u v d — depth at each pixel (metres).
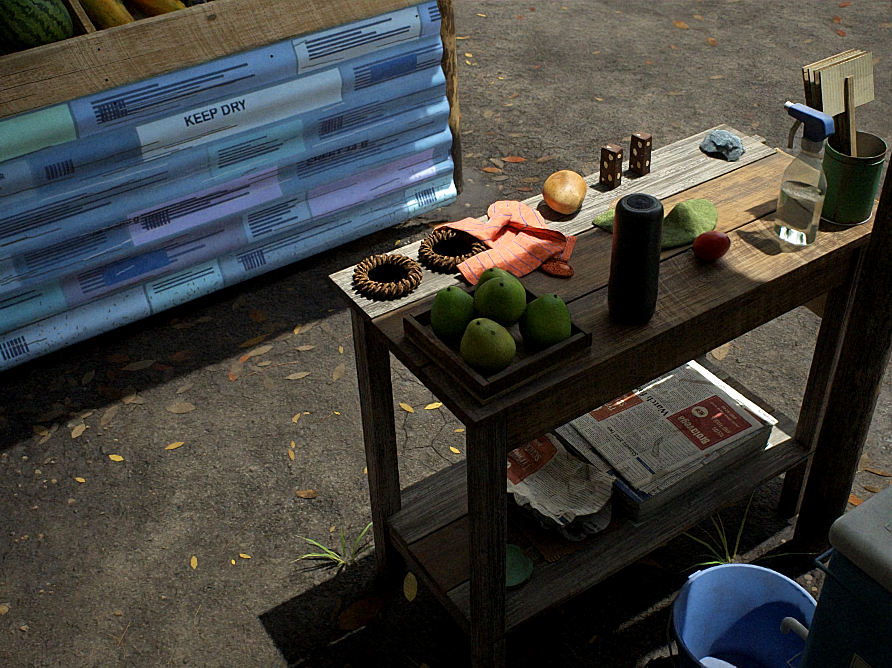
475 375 1.497
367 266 1.743
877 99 3.809
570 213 1.870
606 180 1.950
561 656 2.042
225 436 2.544
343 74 2.829
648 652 2.044
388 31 2.846
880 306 1.787
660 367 1.727
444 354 1.540
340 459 2.473
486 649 1.850
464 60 4.159
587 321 1.646
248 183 2.817
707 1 4.560
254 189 2.842
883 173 3.408
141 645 2.088
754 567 1.919
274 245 2.953
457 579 1.943
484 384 1.481
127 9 2.641
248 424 2.574
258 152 2.802
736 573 1.929
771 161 2.012
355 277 1.735
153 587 2.198
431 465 2.450
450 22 3.029
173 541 2.293
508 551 1.975
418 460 2.464
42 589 2.201
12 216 2.506
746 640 2.002
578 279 1.733
